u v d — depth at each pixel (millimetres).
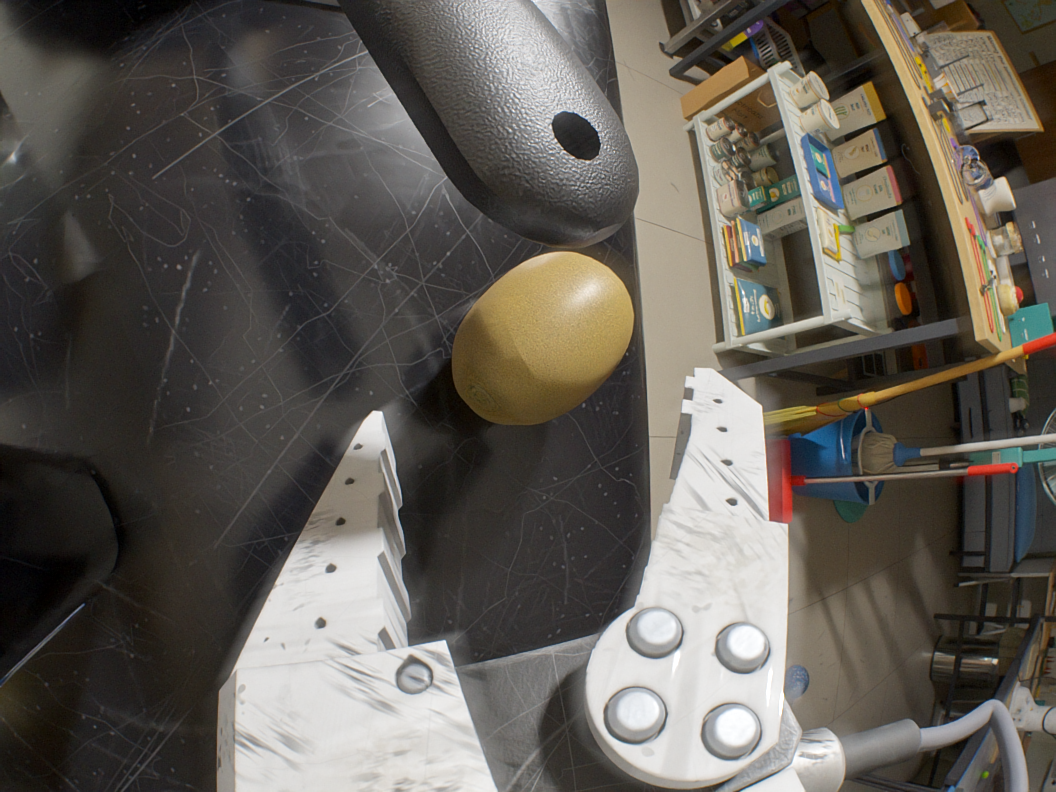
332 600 69
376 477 92
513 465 161
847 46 2947
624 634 53
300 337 135
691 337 1450
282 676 53
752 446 92
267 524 124
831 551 1732
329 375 137
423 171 158
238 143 129
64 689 88
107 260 109
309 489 131
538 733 51
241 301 127
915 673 2211
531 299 122
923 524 2286
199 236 122
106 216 108
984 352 1326
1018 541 2155
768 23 1674
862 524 1881
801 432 1509
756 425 97
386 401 145
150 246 115
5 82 86
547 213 63
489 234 167
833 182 1251
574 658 59
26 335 95
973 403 2507
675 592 57
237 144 129
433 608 143
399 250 151
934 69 1038
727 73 1422
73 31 98
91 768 85
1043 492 2352
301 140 139
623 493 181
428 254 156
